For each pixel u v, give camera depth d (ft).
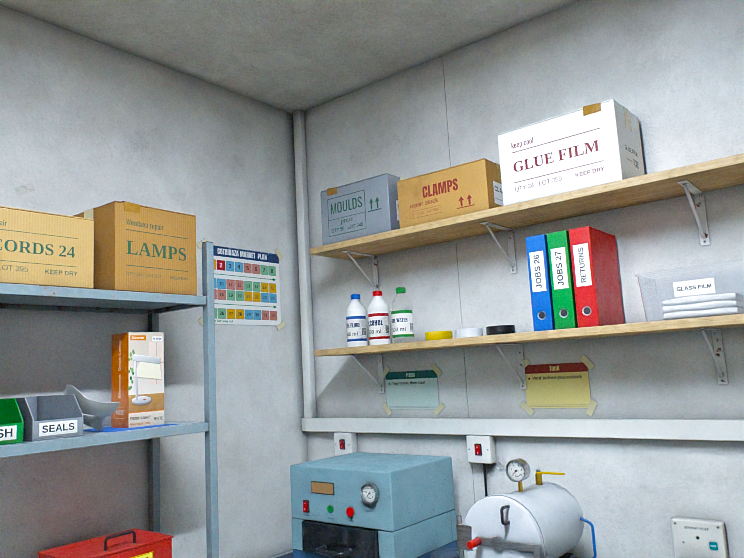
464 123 7.237
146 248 5.811
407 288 7.554
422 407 7.286
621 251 6.043
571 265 5.656
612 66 6.232
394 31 6.906
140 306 6.449
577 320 5.536
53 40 6.415
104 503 6.208
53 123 6.305
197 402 7.163
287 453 8.085
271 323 8.148
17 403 5.085
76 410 5.267
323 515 6.346
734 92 5.547
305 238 8.555
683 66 5.824
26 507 5.667
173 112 7.419
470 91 7.220
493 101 7.026
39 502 5.755
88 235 5.397
